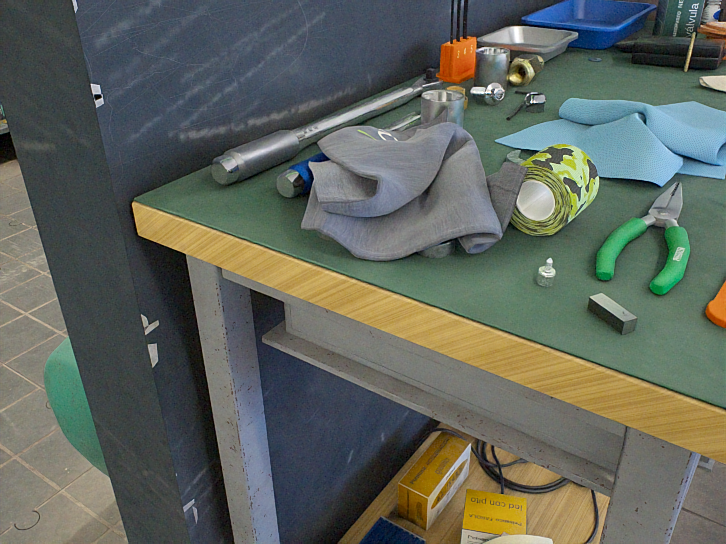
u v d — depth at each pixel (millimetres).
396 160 522
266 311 779
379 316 457
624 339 391
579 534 1060
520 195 501
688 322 405
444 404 586
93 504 1373
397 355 596
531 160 487
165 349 663
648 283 443
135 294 613
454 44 851
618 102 658
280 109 702
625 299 427
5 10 540
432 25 902
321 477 1004
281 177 549
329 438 990
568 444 527
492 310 419
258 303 763
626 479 433
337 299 474
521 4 1114
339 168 504
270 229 518
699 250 480
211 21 596
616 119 659
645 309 417
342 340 630
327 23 725
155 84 566
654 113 608
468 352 424
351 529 1074
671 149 602
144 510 824
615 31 995
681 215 528
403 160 523
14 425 1573
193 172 628
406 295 437
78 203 603
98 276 639
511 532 958
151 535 846
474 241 462
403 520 1088
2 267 2208
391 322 453
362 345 617
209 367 671
